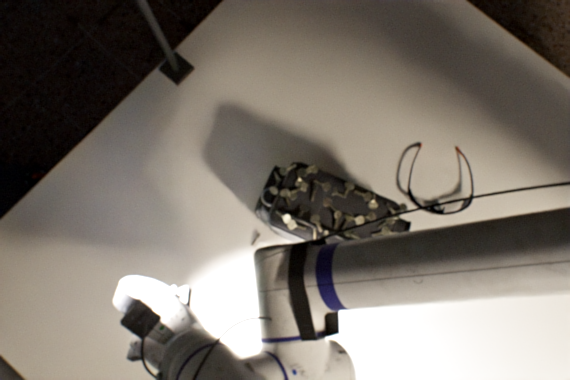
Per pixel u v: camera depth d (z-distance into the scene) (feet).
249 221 3.797
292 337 2.403
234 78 4.006
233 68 4.021
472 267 1.964
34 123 6.718
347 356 2.567
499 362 3.616
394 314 3.674
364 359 3.617
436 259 2.041
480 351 3.629
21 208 3.814
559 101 3.971
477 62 4.030
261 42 4.062
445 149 3.900
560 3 7.035
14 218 3.800
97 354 3.623
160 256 3.749
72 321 3.664
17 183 5.111
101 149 3.898
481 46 4.055
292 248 2.483
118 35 6.948
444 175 3.863
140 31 6.959
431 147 3.903
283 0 4.128
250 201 3.825
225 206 3.818
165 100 3.971
